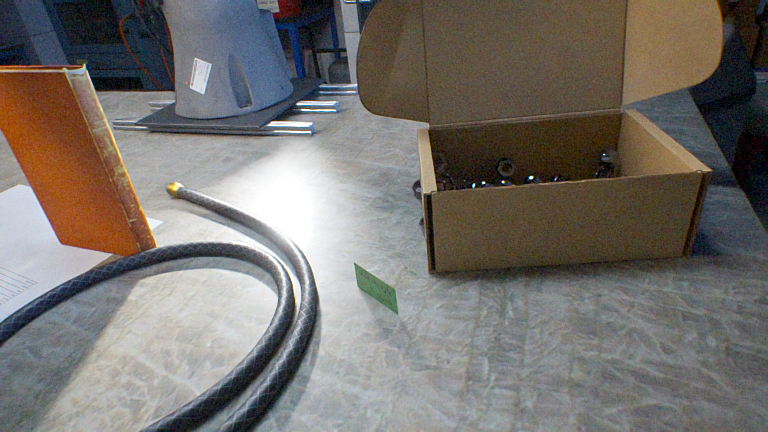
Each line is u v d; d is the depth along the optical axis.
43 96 0.491
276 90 0.950
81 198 0.557
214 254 0.567
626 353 0.380
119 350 0.447
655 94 0.539
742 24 2.834
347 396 0.375
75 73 0.467
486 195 0.446
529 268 0.482
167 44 2.967
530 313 0.429
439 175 0.573
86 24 3.143
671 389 0.349
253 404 0.361
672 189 0.434
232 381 0.383
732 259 0.459
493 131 0.583
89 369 0.431
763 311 0.401
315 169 0.737
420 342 0.414
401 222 0.581
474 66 0.560
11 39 2.939
